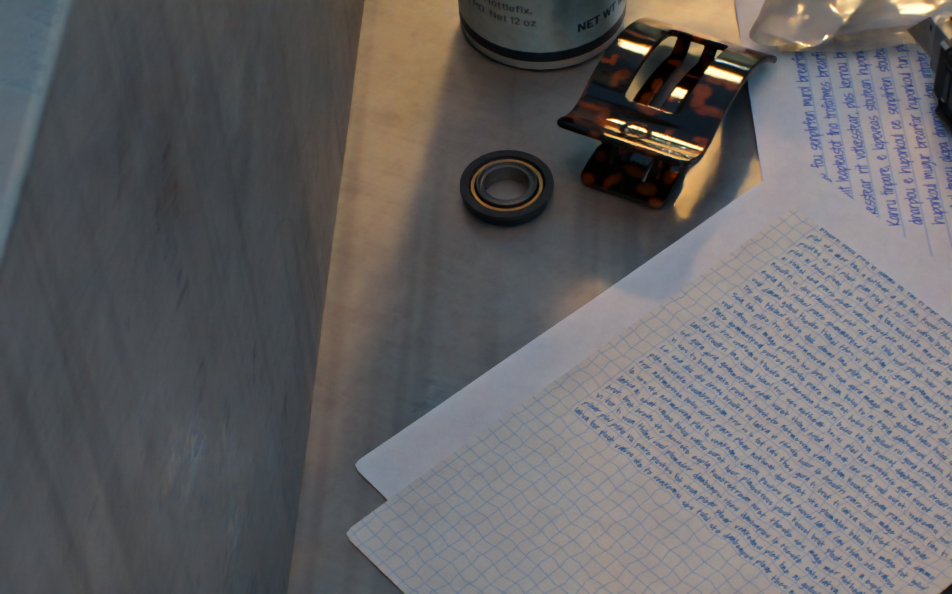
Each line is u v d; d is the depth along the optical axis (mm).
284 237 642
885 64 804
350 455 691
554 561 659
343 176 775
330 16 738
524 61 805
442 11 834
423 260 747
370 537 668
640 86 802
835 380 703
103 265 416
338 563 663
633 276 737
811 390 700
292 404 661
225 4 542
